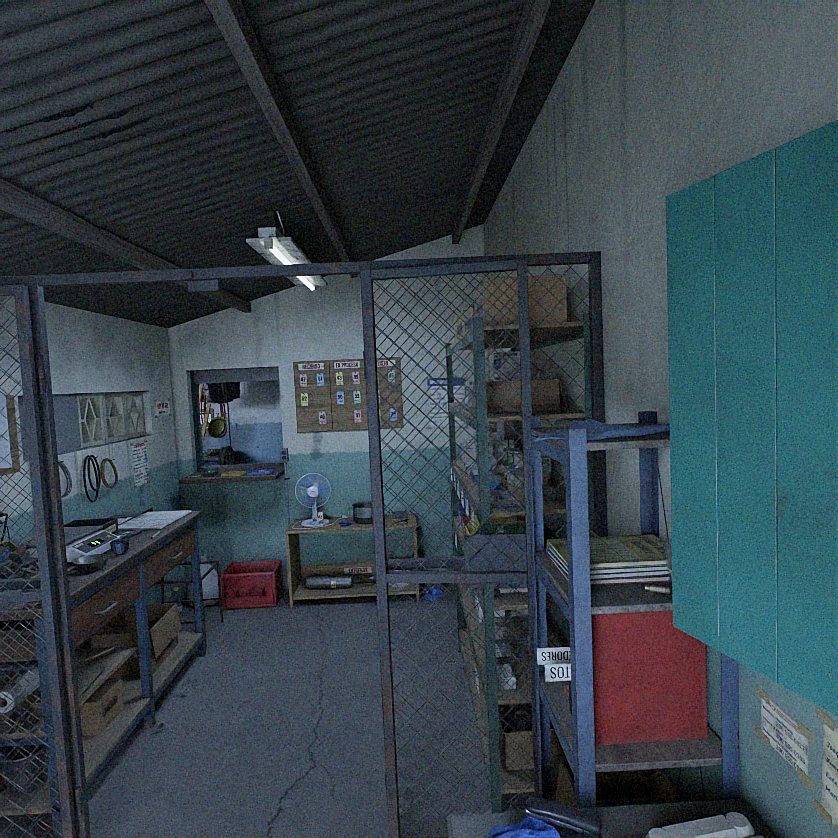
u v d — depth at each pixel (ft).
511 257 6.179
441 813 7.106
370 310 5.993
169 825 7.113
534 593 5.087
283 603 14.206
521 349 5.833
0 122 4.910
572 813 3.582
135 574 8.894
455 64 6.420
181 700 9.971
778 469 2.901
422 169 9.379
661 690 4.131
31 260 7.887
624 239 5.547
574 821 3.542
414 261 6.163
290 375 14.741
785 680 2.939
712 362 3.263
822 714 3.108
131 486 12.325
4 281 6.097
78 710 6.483
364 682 10.291
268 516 14.965
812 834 3.242
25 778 7.033
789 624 2.896
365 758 8.211
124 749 8.672
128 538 9.609
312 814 7.187
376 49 5.659
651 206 4.923
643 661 4.112
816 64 2.937
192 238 9.111
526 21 5.610
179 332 14.619
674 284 3.507
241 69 4.829
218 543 14.987
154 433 13.563
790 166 2.737
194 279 6.153
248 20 4.528
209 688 10.329
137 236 8.206
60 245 7.671
